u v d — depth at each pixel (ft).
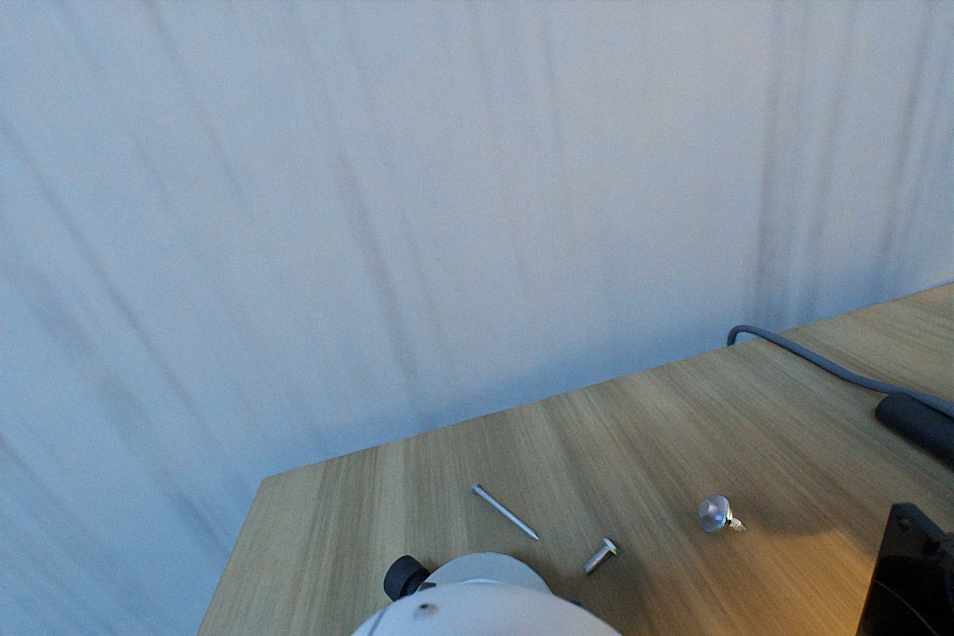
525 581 0.572
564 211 1.094
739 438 0.793
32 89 0.853
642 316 1.252
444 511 0.809
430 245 1.085
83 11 0.814
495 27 0.910
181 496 1.306
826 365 0.882
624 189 1.090
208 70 0.877
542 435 0.925
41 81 0.850
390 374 1.224
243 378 1.171
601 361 1.299
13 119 0.869
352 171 0.991
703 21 0.956
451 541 0.748
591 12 0.921
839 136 1.105
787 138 1.090
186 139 0.922
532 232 1.105
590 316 1.230
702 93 1.018
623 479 0.775
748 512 0.666
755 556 0.607
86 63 0.847
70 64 0.844
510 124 0.992
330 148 0.965
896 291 1.333
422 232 1.069
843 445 0.729
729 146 1.079
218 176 0.959
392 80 0.926
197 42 0.856
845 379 0.845
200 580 1.460
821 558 0.585
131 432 1.195
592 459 0.833
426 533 0.775
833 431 0.758
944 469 0.652
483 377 1.269
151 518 1.326
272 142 0.945
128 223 0.975
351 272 1.088
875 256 1.270
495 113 0.979
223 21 0.847
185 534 1.369
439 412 1.300
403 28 0.890
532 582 0.569
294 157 0.963
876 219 1.219
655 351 1.310
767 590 0.567
